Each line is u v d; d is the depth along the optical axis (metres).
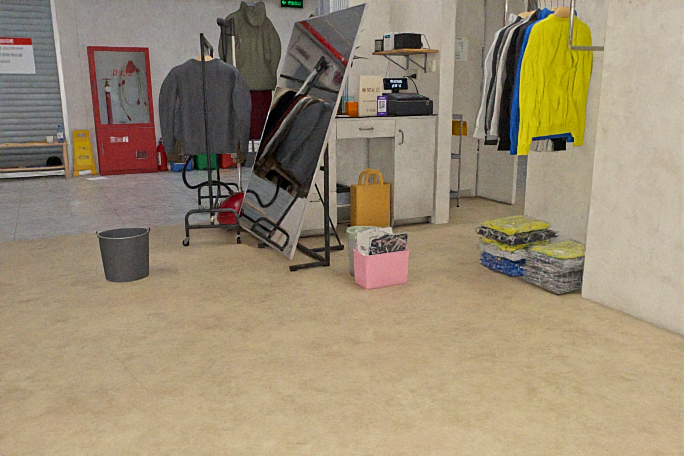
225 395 2.188
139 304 3.121
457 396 2.170
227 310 3.026
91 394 2.205
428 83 4.786
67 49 7.537
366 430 1.959
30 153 7.632
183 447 1.874
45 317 2.954
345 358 2.480
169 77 4.075
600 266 3.056
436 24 4.611
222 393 2.203
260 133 5.500
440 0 4.535
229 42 5.190
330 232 4.568
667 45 2.613
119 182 7.223
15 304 3.137
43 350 2.581
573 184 3.570
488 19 5.707
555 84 3.207
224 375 2.341
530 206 3.909
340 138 4.380
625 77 2.813
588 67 3.295
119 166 7.837
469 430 1.955
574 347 2.572
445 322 2.852
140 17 7.832
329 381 2.286
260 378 2.314
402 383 2.267
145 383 2.283
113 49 7.529
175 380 2.304
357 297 3.200
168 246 4.268
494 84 3.237
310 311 3.004
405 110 4.590
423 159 4.738
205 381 2.294
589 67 3.298
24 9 7.295
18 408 2.114
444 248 4.164
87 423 2.015
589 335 2.695
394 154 4.617
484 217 5.146
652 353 2.512
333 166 4.400
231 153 4.408
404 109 4.584
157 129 8.205
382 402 2.132
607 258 3.012
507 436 1.921
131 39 7.837
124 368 2.407
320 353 2.528
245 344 2.622
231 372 2.365
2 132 7.452
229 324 2.846
